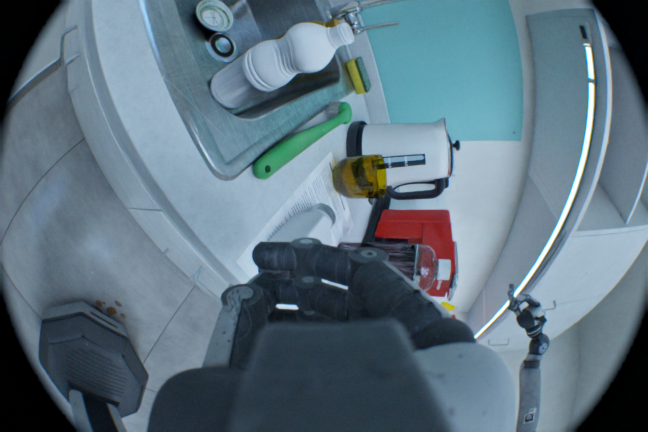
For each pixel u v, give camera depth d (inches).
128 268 22.97
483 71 13.97
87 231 16.49
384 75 19.18
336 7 12.35
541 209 14.69
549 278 12.57
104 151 9.76
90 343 8.82
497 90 14.45
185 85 4.66
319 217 9.11
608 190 6.76
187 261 17.21
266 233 8.42
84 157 15.47
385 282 2.40
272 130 8.53
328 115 13.52
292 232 8.41
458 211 26.96
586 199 6.66
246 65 9.17
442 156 13.66
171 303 29.67
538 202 15.41
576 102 5.69
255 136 7.66
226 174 6.46
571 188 8.80
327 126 10.65
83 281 14.39
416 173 15.31
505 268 24.58
